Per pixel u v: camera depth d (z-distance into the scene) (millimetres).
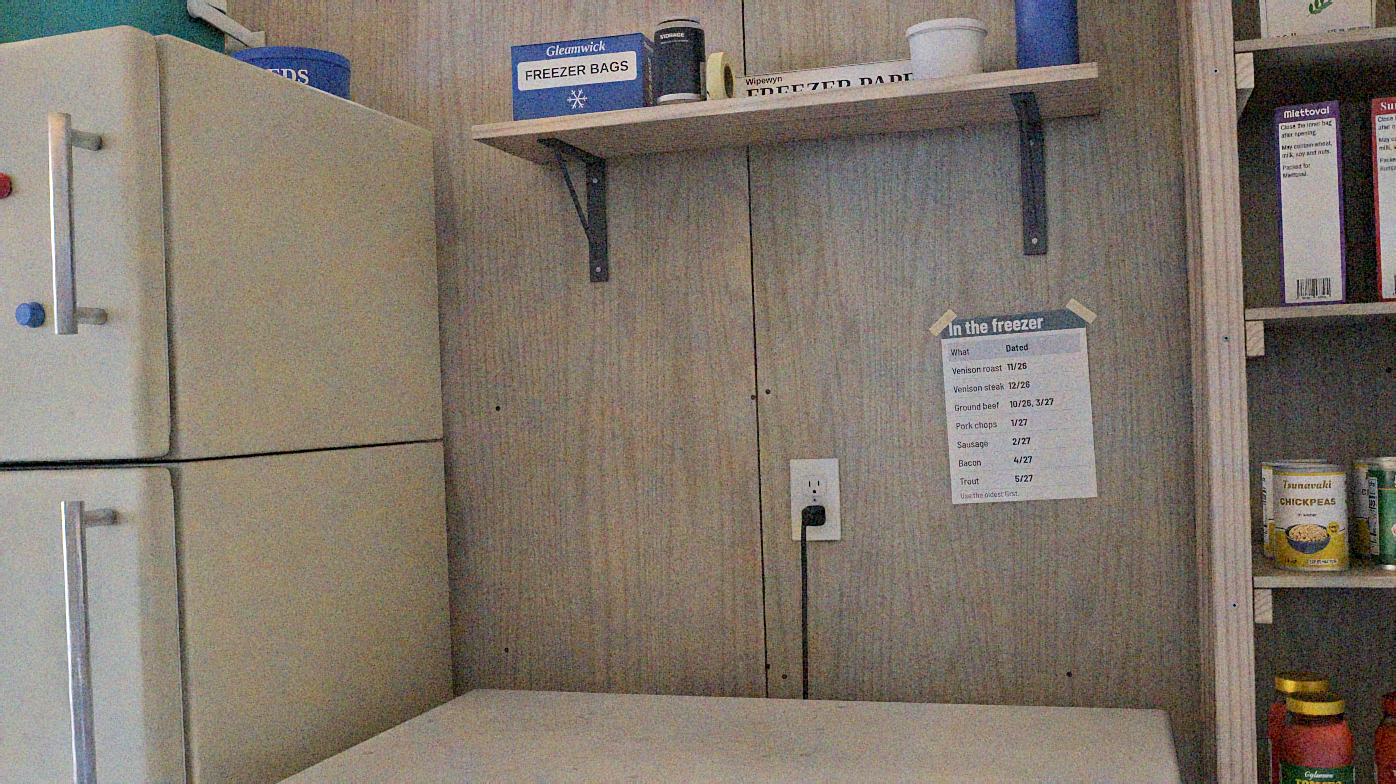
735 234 1912
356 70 2087
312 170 1691
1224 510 1407
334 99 1744
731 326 1916
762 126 1771
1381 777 1420
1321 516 1410
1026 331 1794
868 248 1857
